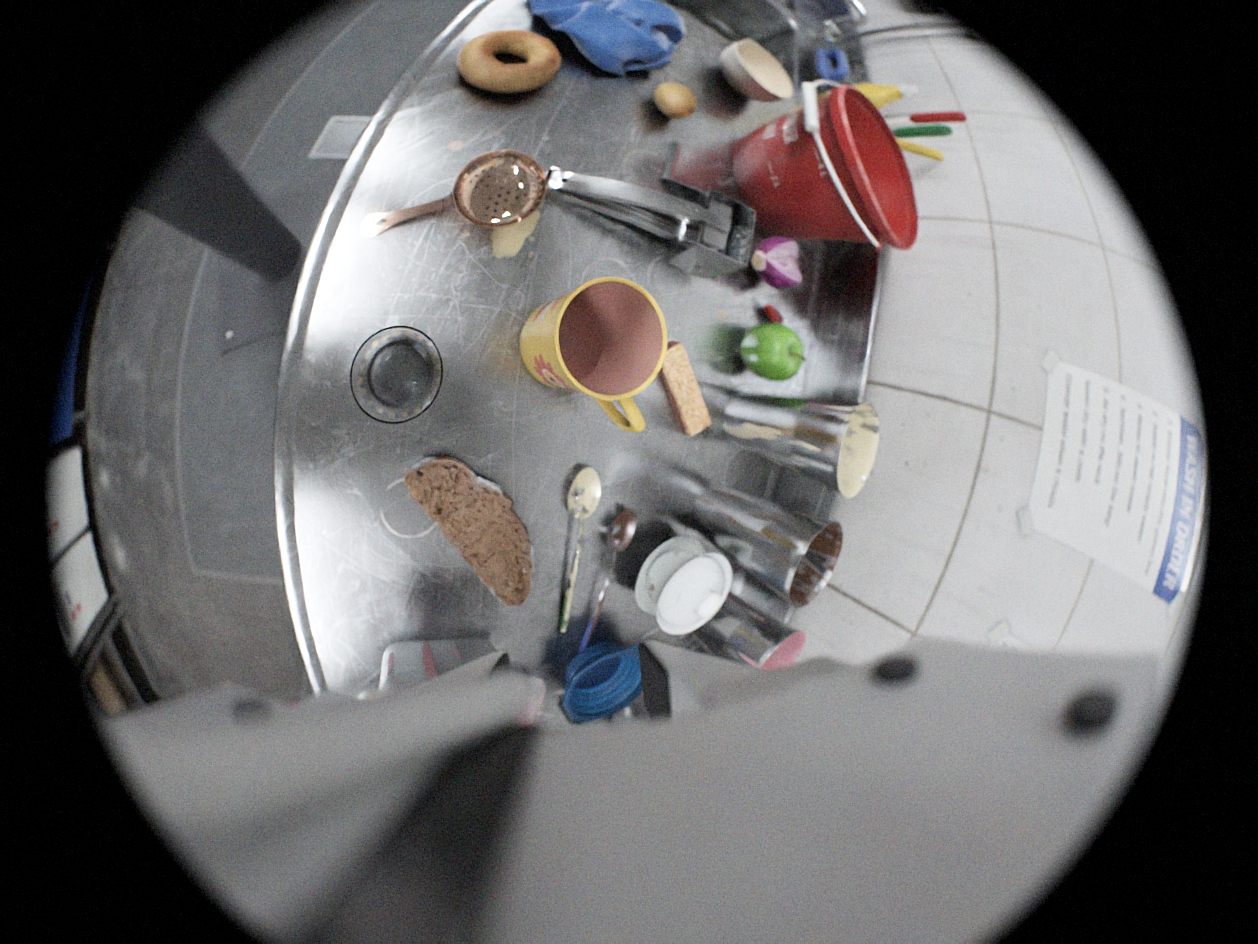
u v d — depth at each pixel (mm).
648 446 402
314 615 257
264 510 785
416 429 272
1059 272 146
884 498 415
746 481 511
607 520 406
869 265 395
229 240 266
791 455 361
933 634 331
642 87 229
